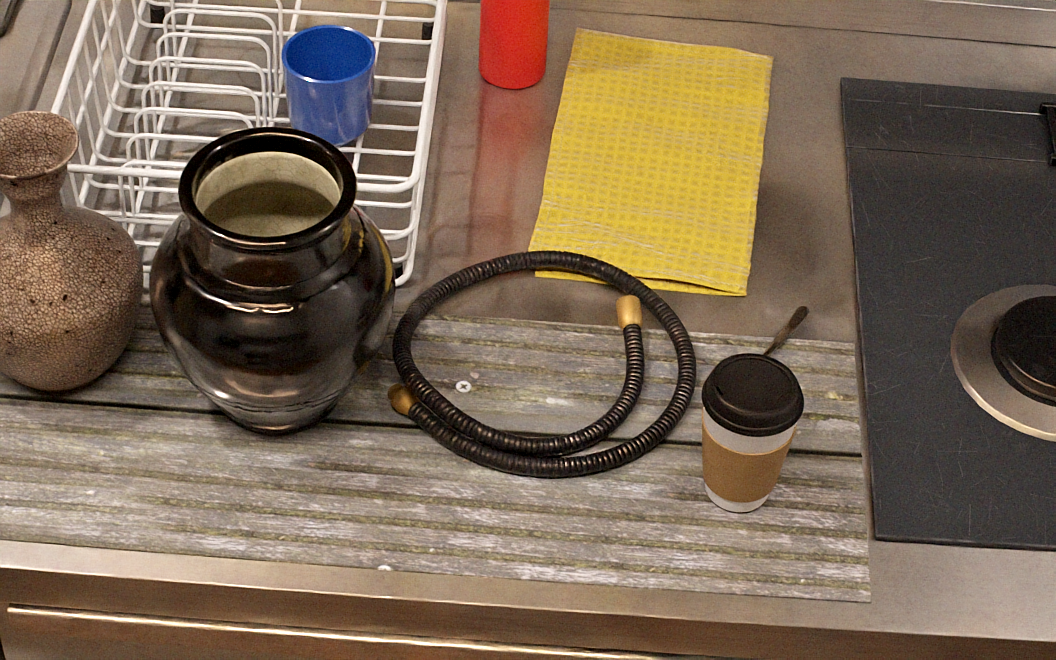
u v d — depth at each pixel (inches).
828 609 53.60
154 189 62.25
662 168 64.93
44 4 69.63
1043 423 57.86
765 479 54.32
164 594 53.76
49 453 56.00
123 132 65.36
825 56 69.53
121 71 65.95
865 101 67.60
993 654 53.65
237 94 65.55
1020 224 63.81
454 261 61.93
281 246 50.76
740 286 61.46
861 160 65.55
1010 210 64.24
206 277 52.29
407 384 57.17
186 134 65.41
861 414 58.37
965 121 67.14
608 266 60.96
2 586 53.98
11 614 54.59
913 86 68.26
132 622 54.53
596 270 60.98
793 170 65.43
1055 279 62.18
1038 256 62.85
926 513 55.65
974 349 59.74
